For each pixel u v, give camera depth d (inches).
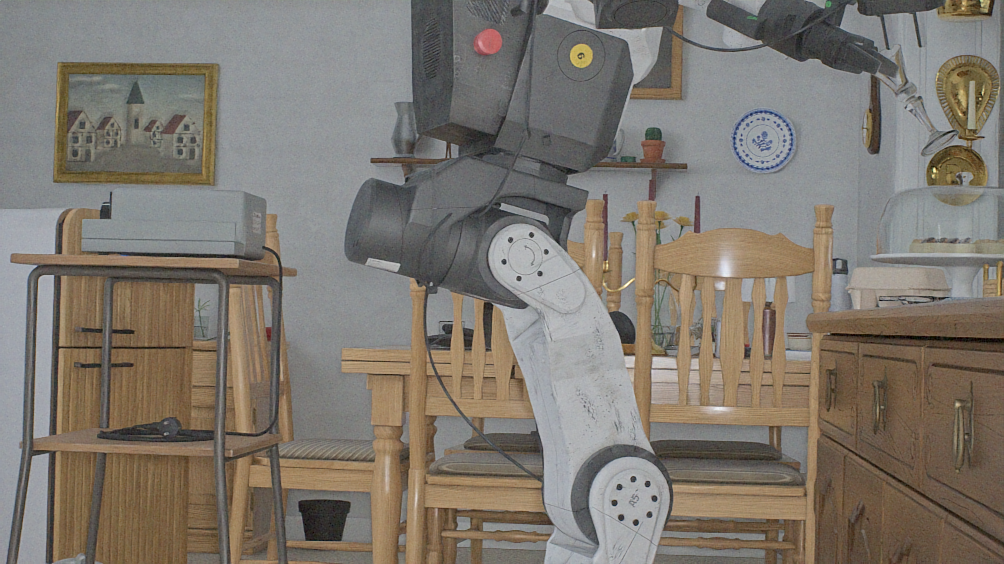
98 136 255.69
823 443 114.40
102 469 125.44
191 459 235.40
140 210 114.23
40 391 178.77
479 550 217.03
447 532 180.93
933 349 70.85
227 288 108.97
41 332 178.99
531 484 163.74
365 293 252.84
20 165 257.84
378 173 253.20
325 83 254.26
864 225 238.49
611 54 87.48
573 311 88.25
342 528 243.50
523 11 85.34
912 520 75.19
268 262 196.50
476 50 86.13
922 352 74.04
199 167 254.24
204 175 253.82
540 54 86.47
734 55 249.31
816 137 247.97
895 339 83.60
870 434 90.22
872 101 224.56
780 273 159.91
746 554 246.54
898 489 80.57
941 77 201.95
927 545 70.98
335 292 253.22
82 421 180.01
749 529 195.34
